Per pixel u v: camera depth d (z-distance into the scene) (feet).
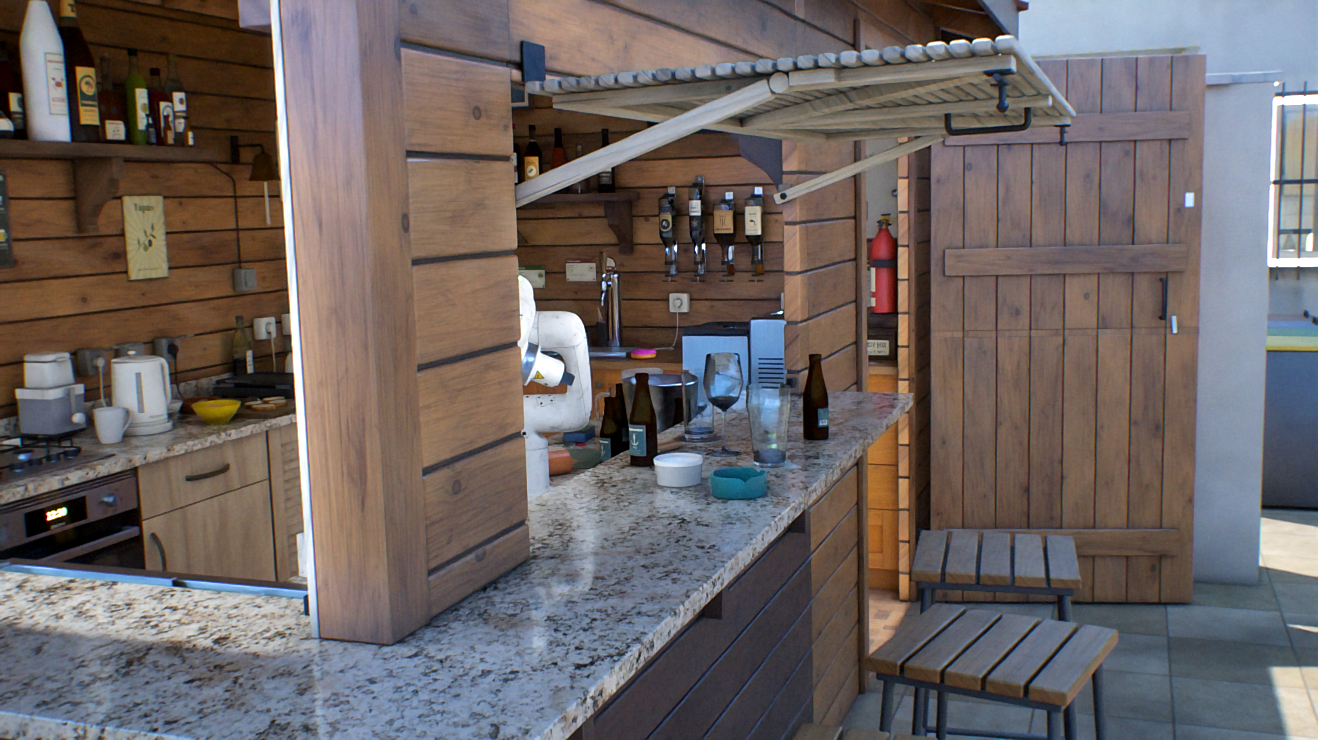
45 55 12.834
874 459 16.811
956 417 16.191
